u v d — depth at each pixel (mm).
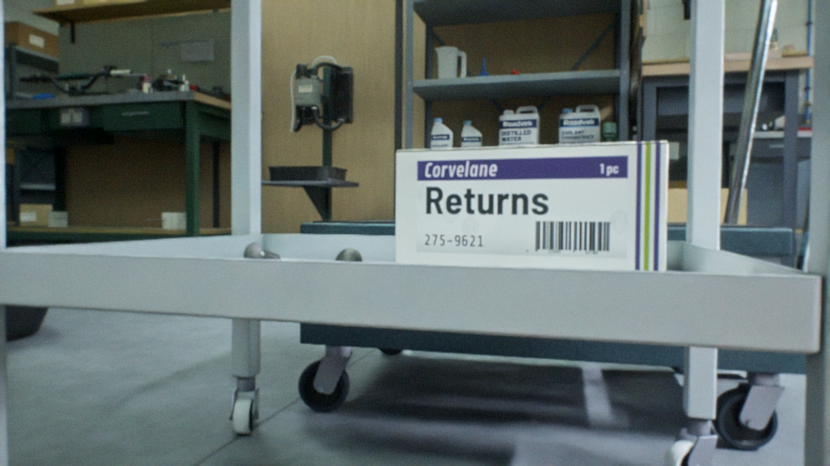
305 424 872
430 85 2817
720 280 309
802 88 4634
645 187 450
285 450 775
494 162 491
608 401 990
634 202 453
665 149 445
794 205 2226
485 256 495
